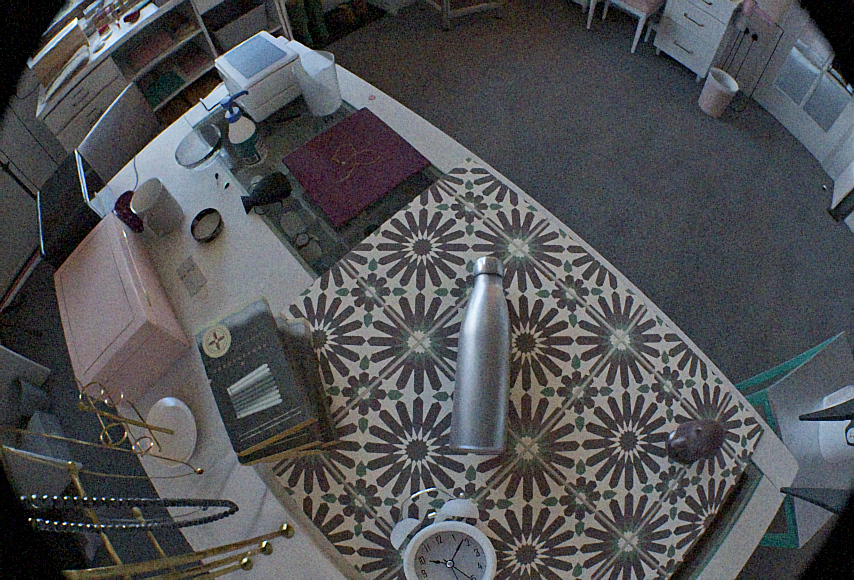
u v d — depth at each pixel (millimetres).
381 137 744
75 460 1343
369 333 604
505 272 633
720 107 1923
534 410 550
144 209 668
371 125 759
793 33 1465
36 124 1410
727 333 1494
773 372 966
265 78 713
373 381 576
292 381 475
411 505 505
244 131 665
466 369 512
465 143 1926
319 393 530
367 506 506
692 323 1524
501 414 487
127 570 171
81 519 1219
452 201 688
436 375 576
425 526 493
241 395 466
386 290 629
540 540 476
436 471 523
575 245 647
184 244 686
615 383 557
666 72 2191
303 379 517
